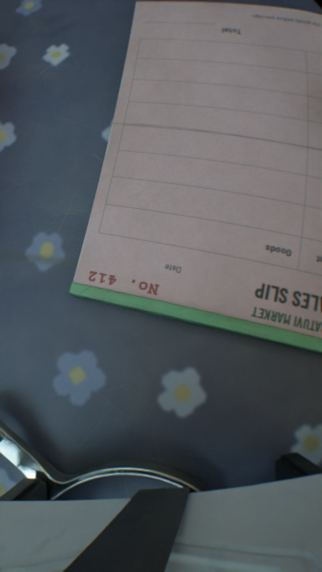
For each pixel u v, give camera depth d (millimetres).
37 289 163
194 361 131
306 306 111
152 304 134
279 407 114
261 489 53
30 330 162
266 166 124
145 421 135
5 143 184
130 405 138
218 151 133
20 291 167
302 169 117
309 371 111
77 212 161
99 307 150
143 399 137
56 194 167
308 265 112
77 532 51
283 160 121
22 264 169
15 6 200
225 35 136
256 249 122
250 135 128
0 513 65
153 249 139
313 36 117
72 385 150
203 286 128
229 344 126
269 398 117
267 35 127
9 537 53
